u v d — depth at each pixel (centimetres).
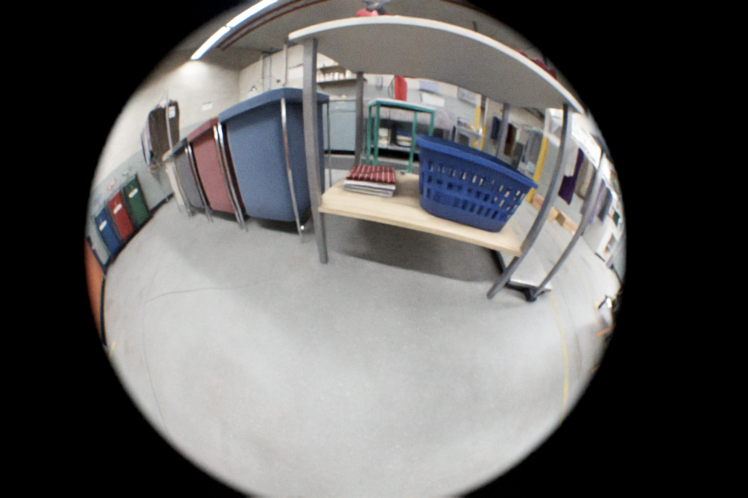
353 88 198.1
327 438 25.6
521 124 239.4
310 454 20.3
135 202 85.5
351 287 66.8
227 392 30.4
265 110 45.4
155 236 92.1
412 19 9.6
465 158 34.3
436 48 19.6
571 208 122.3
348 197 62.0
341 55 33.8
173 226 103.2
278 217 80.7
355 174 65.3
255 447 17.6
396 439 25.0
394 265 75.6
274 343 47.8
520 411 17.8
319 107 67.5
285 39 120.7
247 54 150.4
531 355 34.2
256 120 48.7
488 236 47.2
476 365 39.6
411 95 183.7
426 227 49.6
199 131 51.7
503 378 32.3
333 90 206.2
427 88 162.5
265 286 65.1
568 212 130.9
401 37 18.2
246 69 172.0
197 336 42.3
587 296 38.7
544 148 107.8
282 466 14.2
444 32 10.5
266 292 62.9
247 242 85.6
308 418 30.2
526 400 20.1
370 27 14.9
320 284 67.4
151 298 46.3
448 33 10.3
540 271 58.8
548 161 114.8
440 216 52.2
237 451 13.4
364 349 48.5
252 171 65.8
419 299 62.4
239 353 42.5
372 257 79.1
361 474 15.0
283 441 22.4
